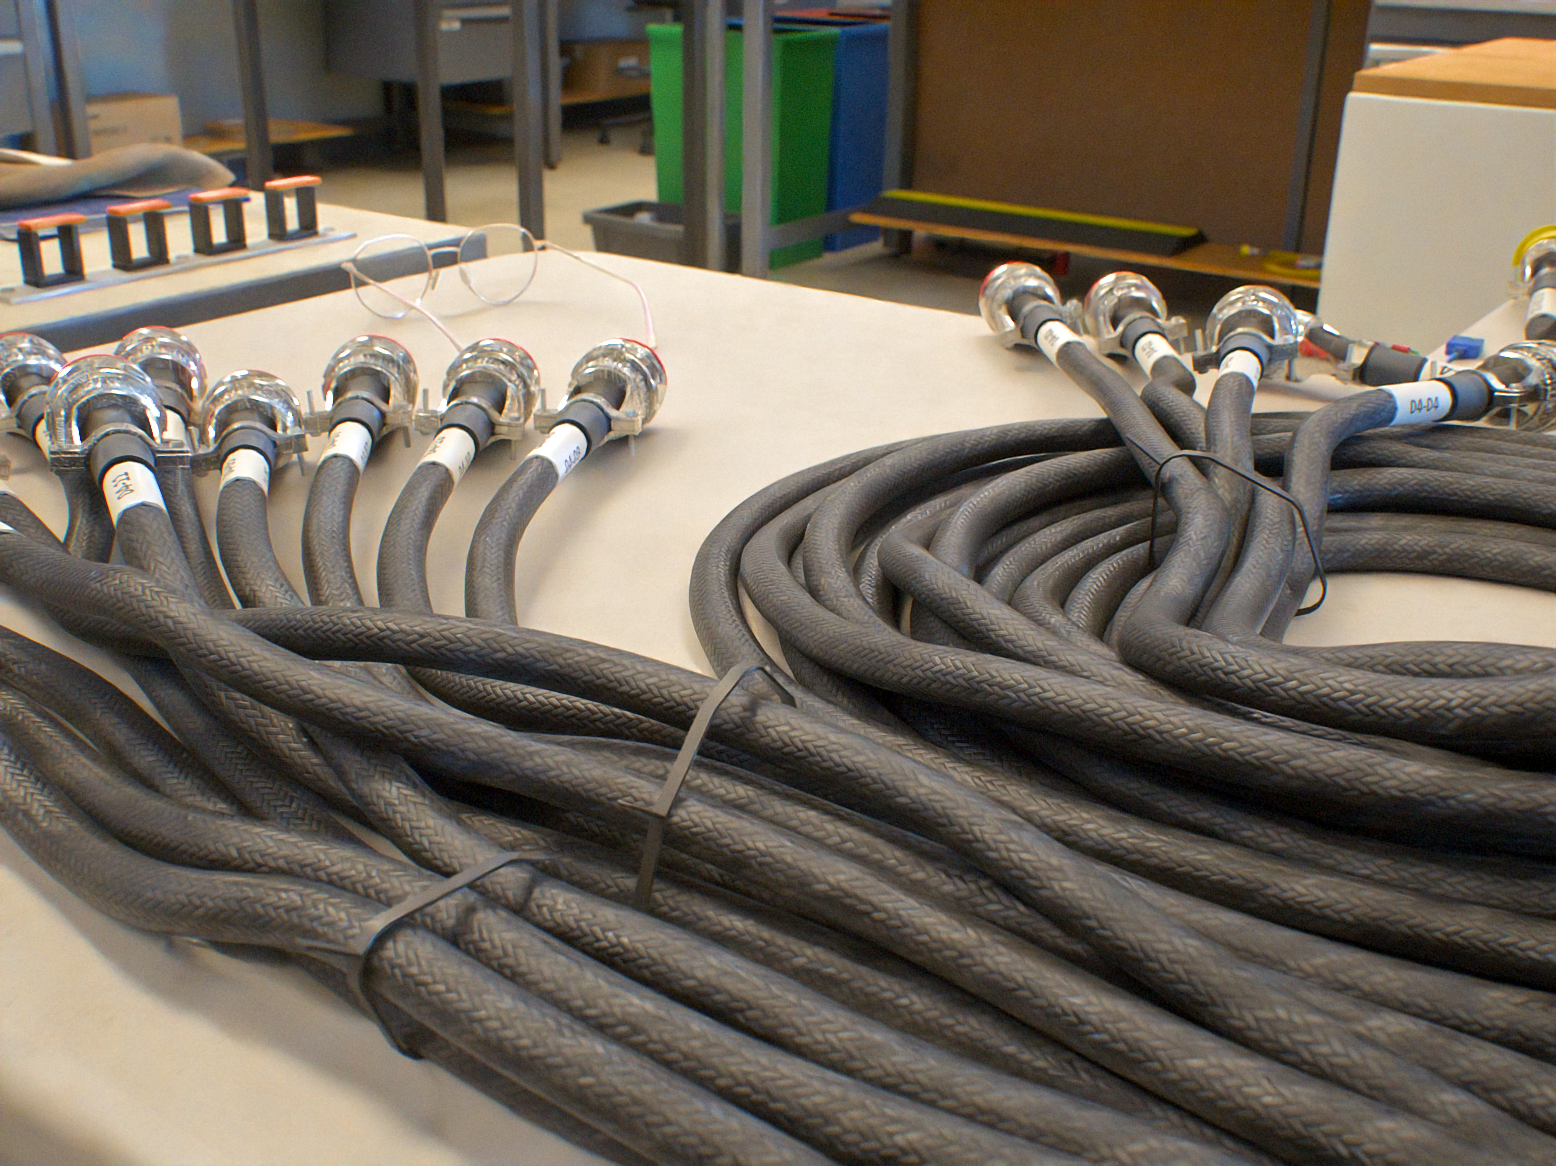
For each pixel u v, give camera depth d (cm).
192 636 45.5
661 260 447.7
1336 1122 32.5
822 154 467.5
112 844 43.1
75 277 107.1
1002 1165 31.7
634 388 77.8
